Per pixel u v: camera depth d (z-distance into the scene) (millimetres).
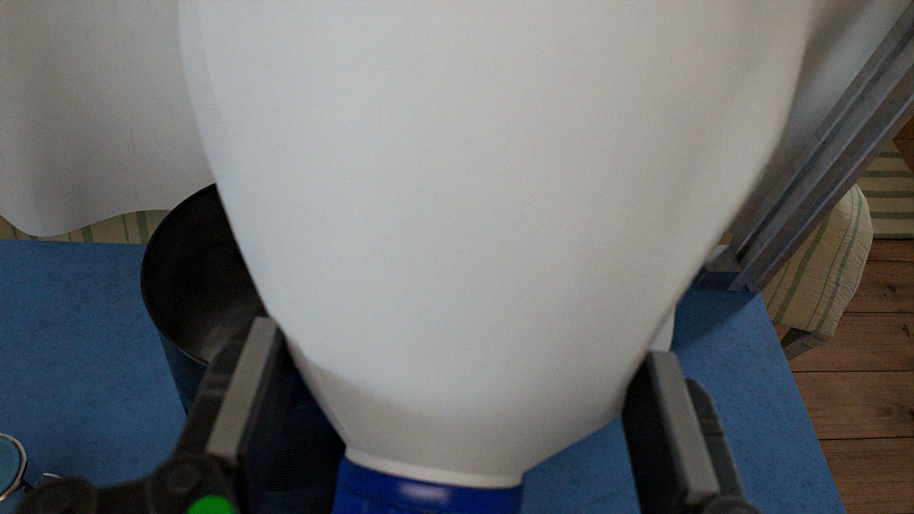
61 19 402
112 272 503
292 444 313
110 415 440
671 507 127
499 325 122
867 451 1394
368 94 112
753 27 114
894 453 1399
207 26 130
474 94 108
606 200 115
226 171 140
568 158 111
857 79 436
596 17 105
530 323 123
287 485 353
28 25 395
